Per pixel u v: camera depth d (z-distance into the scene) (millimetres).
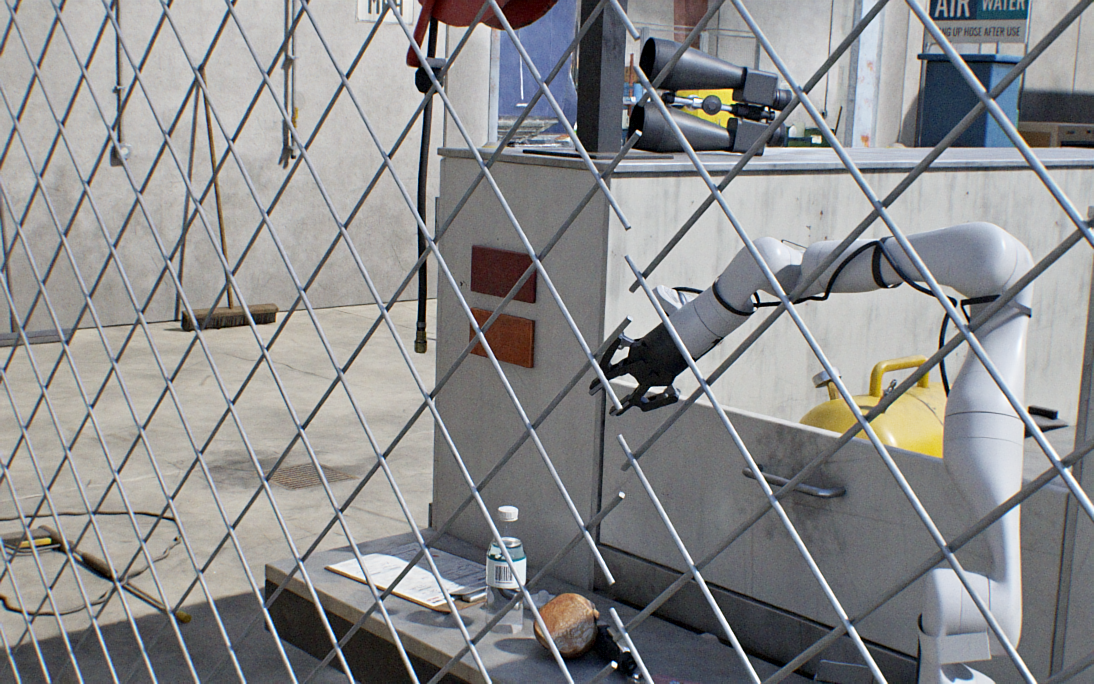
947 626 1640
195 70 944
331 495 870
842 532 2193
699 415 2388
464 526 2875
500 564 2342
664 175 2573
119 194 8218
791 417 2929
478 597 2511
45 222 7953
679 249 2629
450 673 2282
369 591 2546
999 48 6370
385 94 9337
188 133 8448
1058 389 3650
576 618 2272
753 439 2306
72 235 8068
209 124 8412
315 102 8994
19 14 7687
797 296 602
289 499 5050
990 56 6247
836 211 2925
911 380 563
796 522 2257
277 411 6374
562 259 2594
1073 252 3595
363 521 4831
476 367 2802
